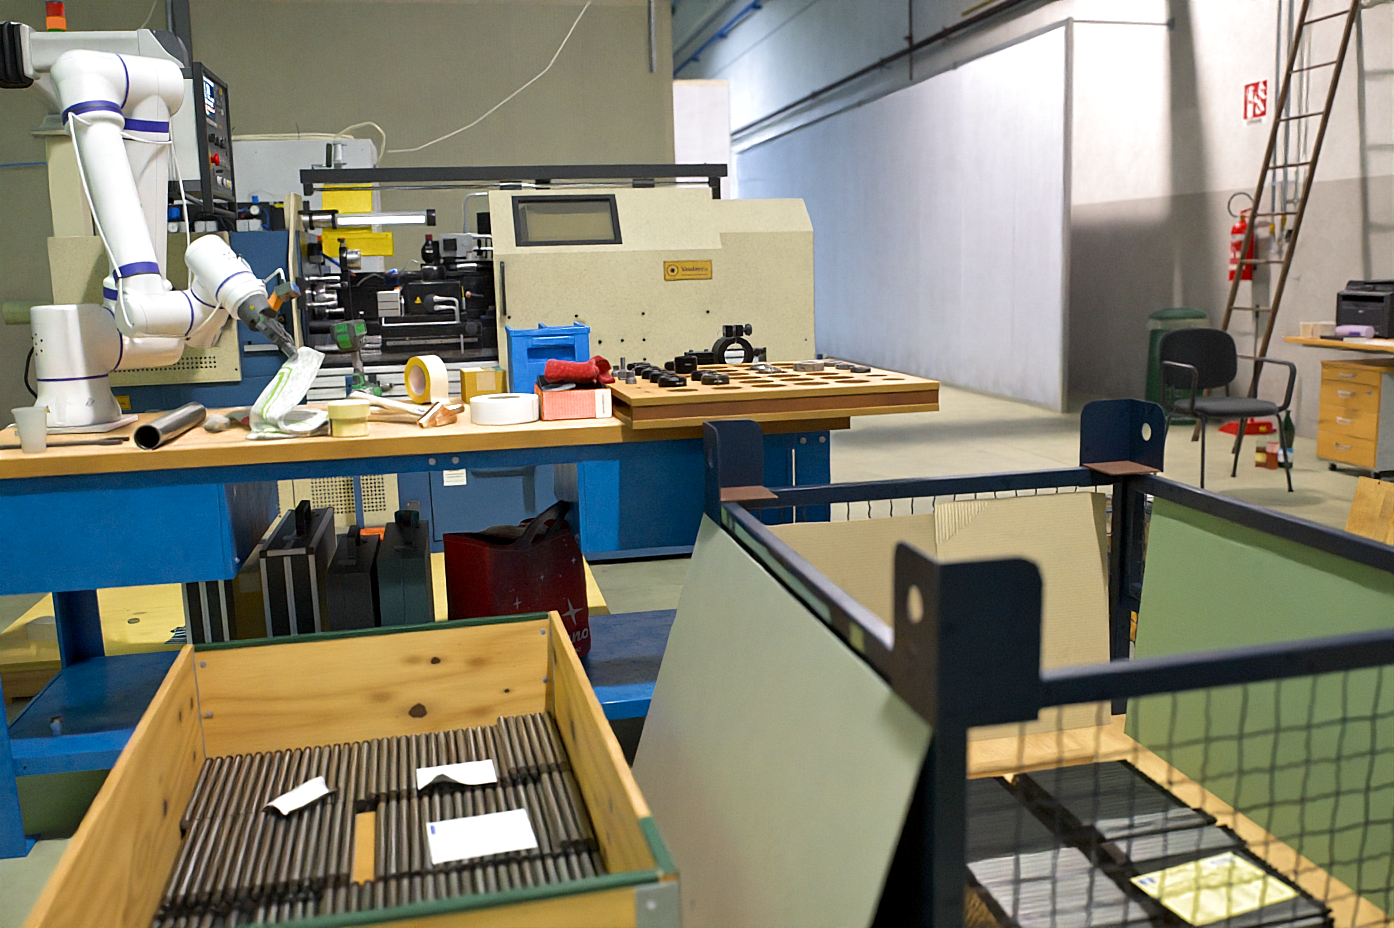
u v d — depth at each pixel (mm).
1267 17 7682
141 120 2678
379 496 4571
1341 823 1967
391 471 2509
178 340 2893
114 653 3432
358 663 2464
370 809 2205
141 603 3962
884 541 2550
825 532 2520
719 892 1840
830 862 1479
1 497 2347
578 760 2228
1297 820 2073
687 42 25568
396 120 7439
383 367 4444
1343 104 7071
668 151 7836
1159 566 2518
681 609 2482
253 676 2413
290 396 2529
